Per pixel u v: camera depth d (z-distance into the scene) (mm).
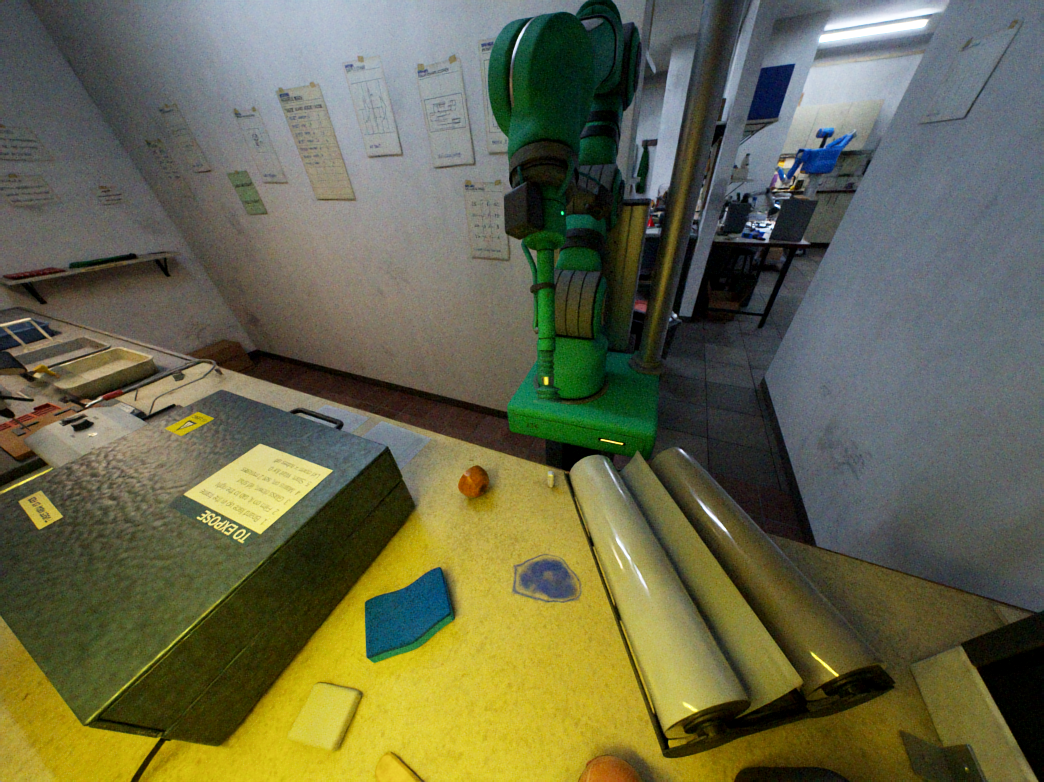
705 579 352
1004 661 281
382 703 337
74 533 343
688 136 473
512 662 361
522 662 360
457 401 2194
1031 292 718
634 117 1011
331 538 380
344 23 1160
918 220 1115
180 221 2281
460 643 377
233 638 299
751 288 3416
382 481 439
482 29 1017
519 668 356
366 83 1247
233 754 311
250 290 2437
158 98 1709
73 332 1260
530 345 1671
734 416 2036
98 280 2077
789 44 3741
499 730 317
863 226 1447
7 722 336
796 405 1702
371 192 1521
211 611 278
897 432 1001
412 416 2169
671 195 527
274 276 2213
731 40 410
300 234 1875
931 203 1073
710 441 1863
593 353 590
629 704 329
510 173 310
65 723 334
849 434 1225
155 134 1875
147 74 1646
